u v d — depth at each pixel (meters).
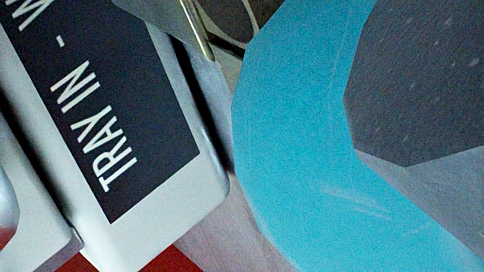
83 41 0.251
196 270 0.629
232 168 0.308
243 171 0.083
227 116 0.283
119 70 0.262
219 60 0.206
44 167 0.266
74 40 0.249
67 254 0.286
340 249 0.072
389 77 0.055
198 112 0.287
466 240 0.053
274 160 0.076
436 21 0.054
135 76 0.266
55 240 0.271
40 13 0.240
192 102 0.284
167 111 0.278
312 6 0.075
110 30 0.255
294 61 0.074
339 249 0.072
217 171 0.301
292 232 0.077
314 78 0.070
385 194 0.063
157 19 0.221
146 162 0.281
